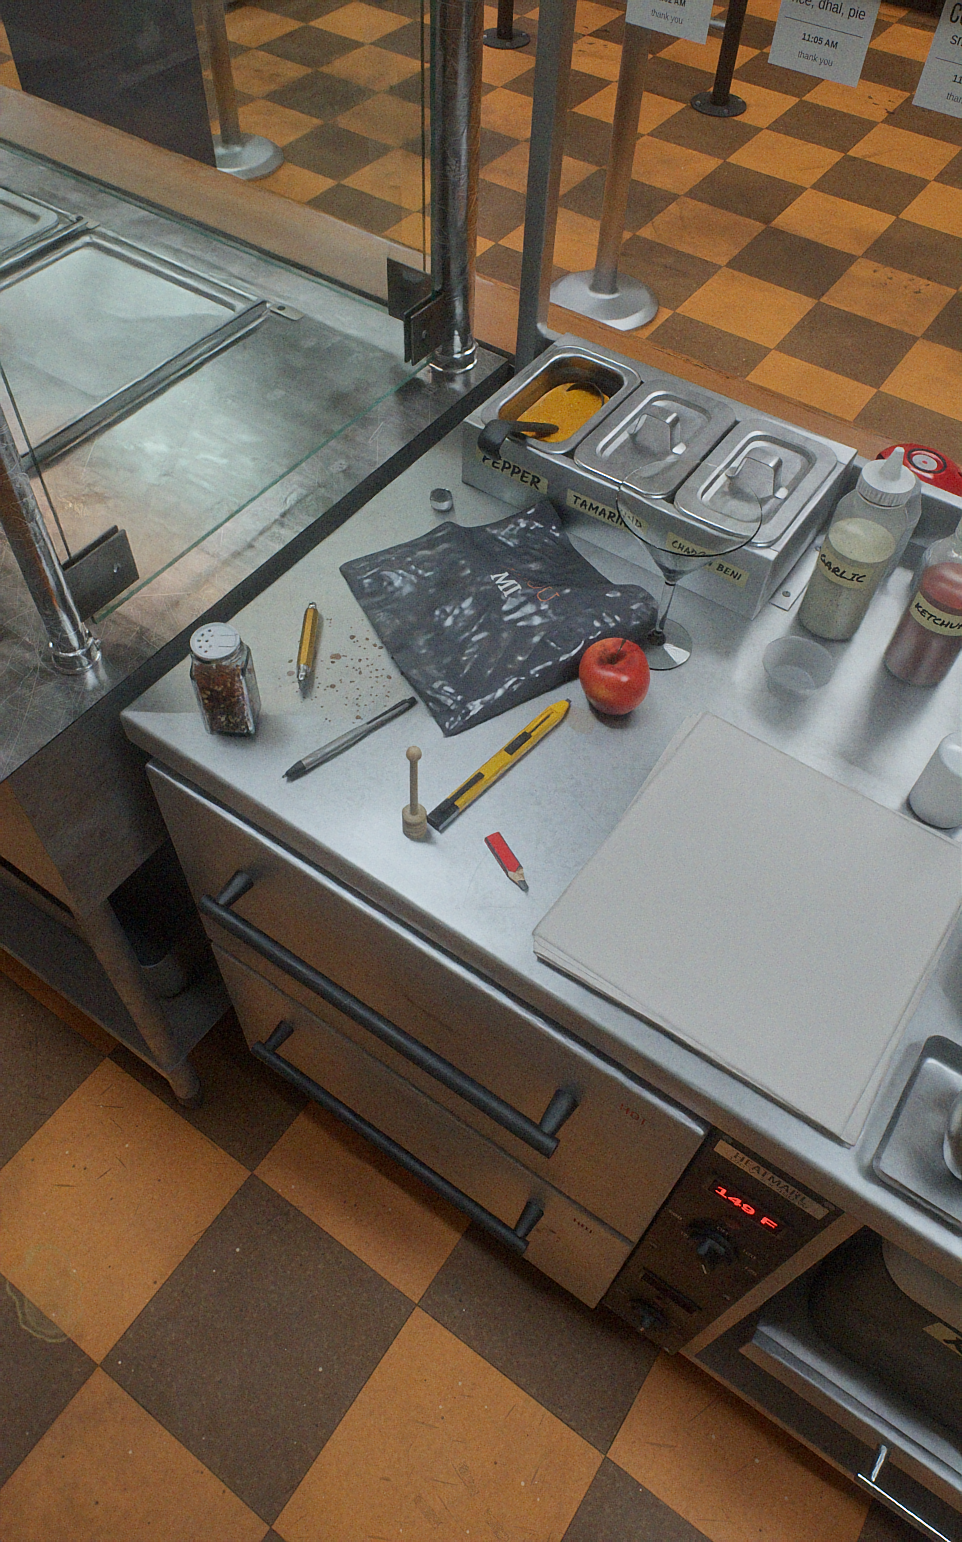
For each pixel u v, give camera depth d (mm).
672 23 875
